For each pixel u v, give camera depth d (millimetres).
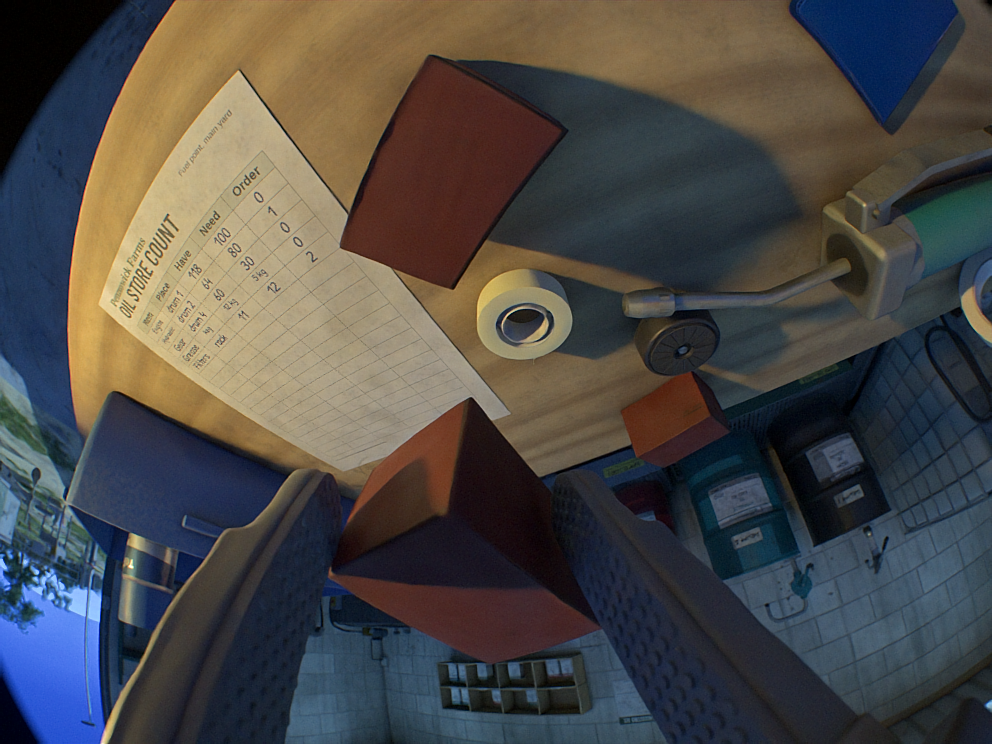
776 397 1844
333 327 184
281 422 248
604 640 2383
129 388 158
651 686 51
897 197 100
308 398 231
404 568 75
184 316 137
